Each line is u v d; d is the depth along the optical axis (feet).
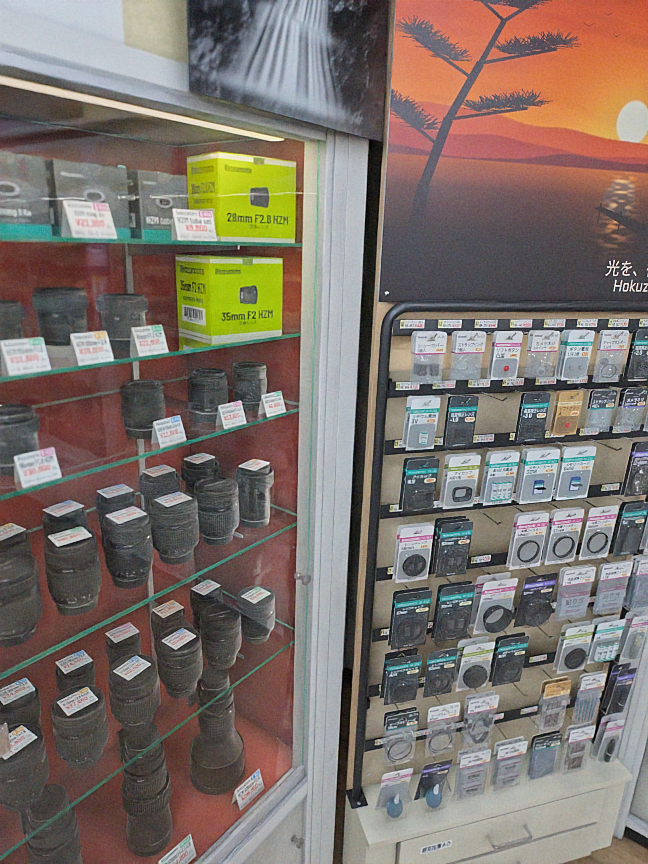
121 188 2.699
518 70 3.573
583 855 5.471
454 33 3.408
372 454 4.135
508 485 4.000
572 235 4.015
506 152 3.709
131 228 2.857
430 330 3.823
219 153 3.052
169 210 2.927
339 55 2.973
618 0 3.611
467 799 5.022
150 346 2.831
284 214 3.377
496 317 4.074
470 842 4.955
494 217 3.820
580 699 4.916
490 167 3.711
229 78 2.486
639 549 4.659
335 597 4.292
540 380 4.175
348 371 3.801
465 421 3.777
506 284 3.991
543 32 3.545
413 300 3.772
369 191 6.040
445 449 4.104
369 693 4.632
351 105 3.126
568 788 5.157
